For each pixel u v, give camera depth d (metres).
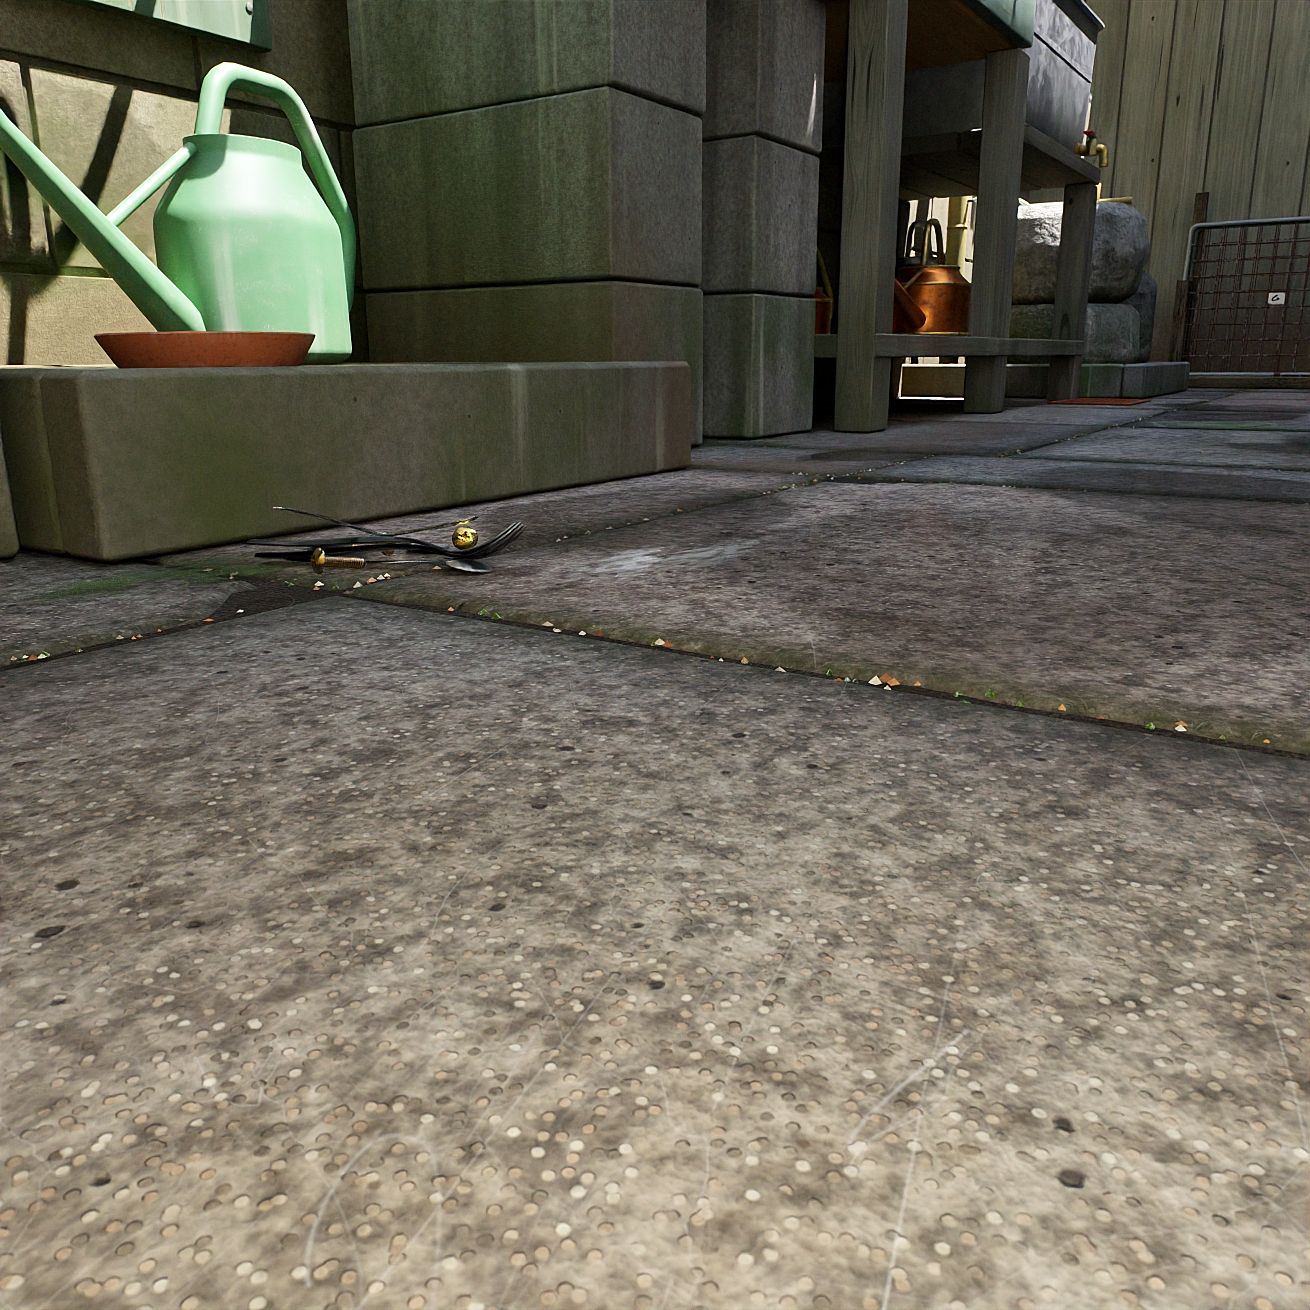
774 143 1.397
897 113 1.496
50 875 0.240
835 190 2.598
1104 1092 0.168
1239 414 2.010
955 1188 0.149
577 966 0.204
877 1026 0.185
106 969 0.203
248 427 0.655
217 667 0.401
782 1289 0.133
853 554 0.620
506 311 1.239
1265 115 3.454
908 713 0.347
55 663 0.408
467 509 0.814
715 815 0.270
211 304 0.964
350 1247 0.139
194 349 0.676
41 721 0.342
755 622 0.464
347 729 0.334
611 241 1.145
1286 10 3.366
